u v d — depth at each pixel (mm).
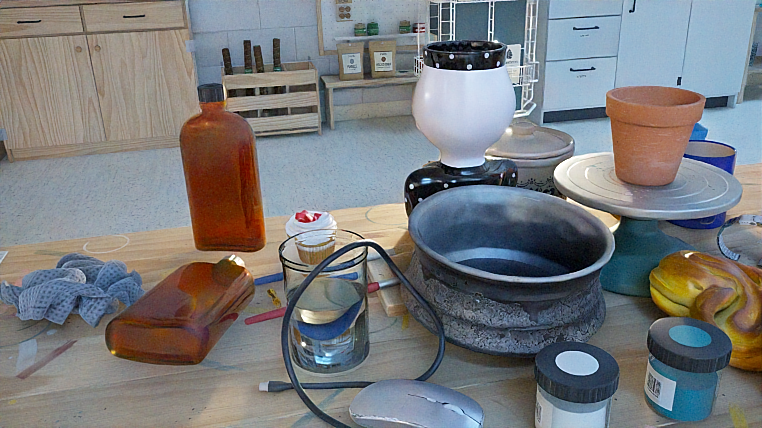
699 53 4240
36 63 3628
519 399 590
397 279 744
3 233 2888
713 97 4474
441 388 572
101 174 3577
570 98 4155
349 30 4242
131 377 636
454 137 735
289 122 4074
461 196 740
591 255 677
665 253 769
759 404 576
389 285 742
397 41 4335
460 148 751
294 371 637
